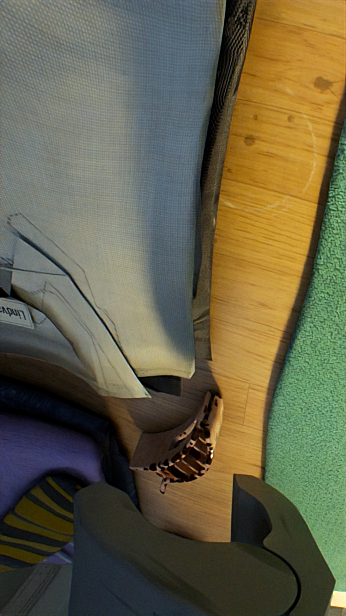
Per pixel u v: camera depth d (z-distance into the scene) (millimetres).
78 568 128
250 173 198
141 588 102
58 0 107
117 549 109
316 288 228
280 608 108
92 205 141
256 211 209
